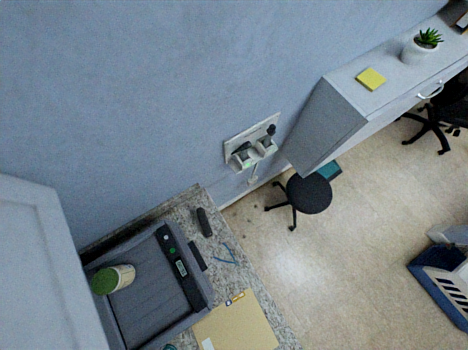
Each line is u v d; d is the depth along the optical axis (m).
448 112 1.574
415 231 1.780
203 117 0.512
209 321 0.797
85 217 0.612
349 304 1.599
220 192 1.313
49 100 0.279
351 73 0.684
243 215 1.848
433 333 1.528
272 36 0.408
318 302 1.607
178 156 0.610
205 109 0.489
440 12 0.781
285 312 1.587
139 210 0.804
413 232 1.777
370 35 0.633
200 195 0.979
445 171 1.965
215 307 0.819
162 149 0.532
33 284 0.282
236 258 0.881
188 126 0.509
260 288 0.840
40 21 0.210
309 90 0.730
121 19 0.247
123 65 0.295
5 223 0.293
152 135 0.462
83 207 0.558
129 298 0.668
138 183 0.615
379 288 1.634
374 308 1.588
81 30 0.235
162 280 0.685
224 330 0.786
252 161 0.806
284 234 1.787
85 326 0.312
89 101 0.312
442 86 0.749
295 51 0.491
